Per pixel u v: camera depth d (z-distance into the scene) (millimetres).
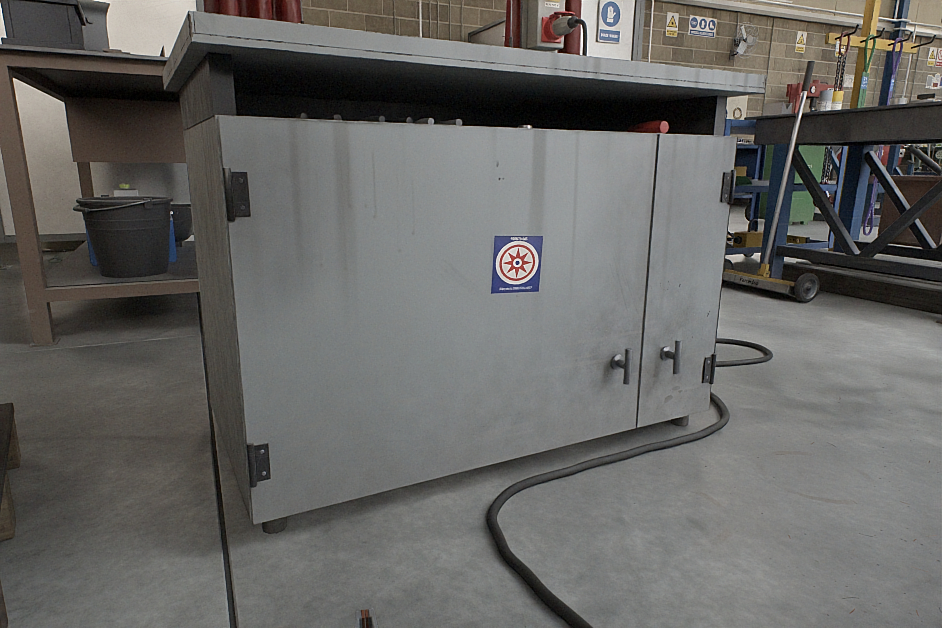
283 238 889
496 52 950
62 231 3500
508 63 963
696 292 1321
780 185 3005
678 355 1278
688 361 1355
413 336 1021
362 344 981
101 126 2801
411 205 970
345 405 989
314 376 954
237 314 879
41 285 1985
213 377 1312
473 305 1064
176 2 3486
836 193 3537
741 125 3144
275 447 948
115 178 3549
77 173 3470
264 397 923
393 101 1452
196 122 1043
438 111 1533
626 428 1305
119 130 2832
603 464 1241
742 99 9440
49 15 1850
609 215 1164
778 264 3105
